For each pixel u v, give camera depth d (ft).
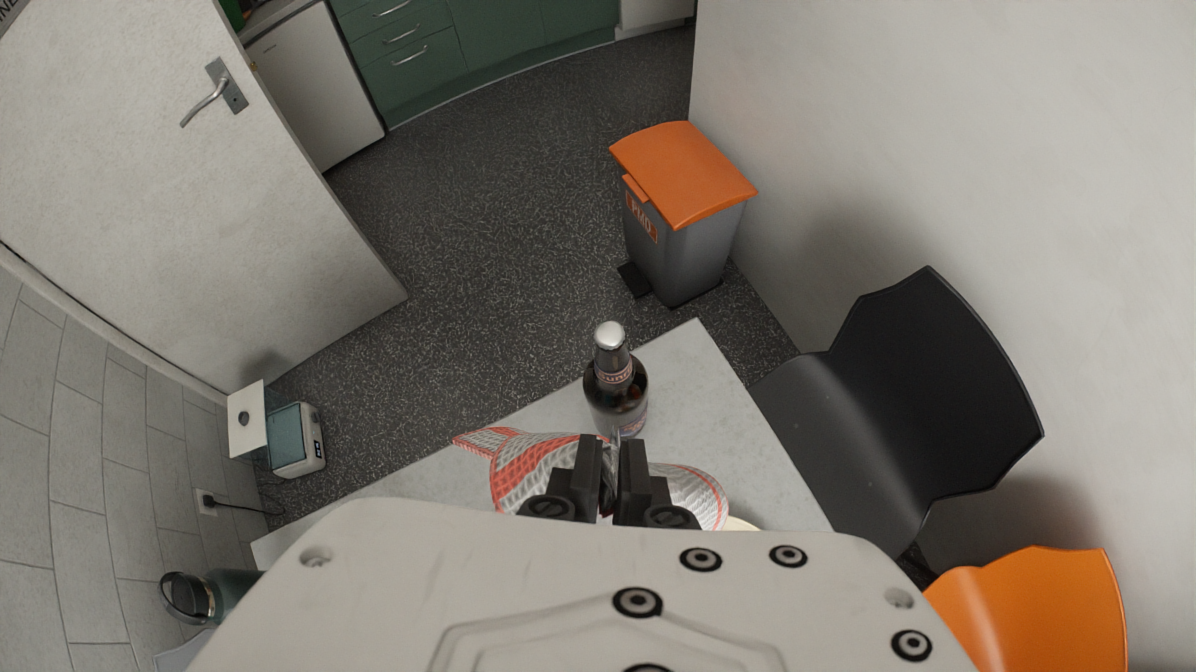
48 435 1.134
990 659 1.765
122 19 0.870
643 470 0.389
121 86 1.172
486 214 5.317
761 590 0.174
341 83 4.775
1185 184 0.576
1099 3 0.583
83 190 1.347
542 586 0.168
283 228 3.101
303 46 3.939
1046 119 1.158
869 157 2.433
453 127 6.098
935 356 2.030
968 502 2.667
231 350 3.652
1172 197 0.662
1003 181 1.577
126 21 0.904
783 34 2.459
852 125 2.417
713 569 0.189
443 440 4.193
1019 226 1.594
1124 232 0.975
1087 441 1.455
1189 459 0.731
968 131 1.639
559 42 6.470
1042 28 0.914
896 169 2.271
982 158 1.639
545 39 6.114
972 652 1.859
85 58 0.806
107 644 0.888
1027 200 1.479
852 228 2.931
